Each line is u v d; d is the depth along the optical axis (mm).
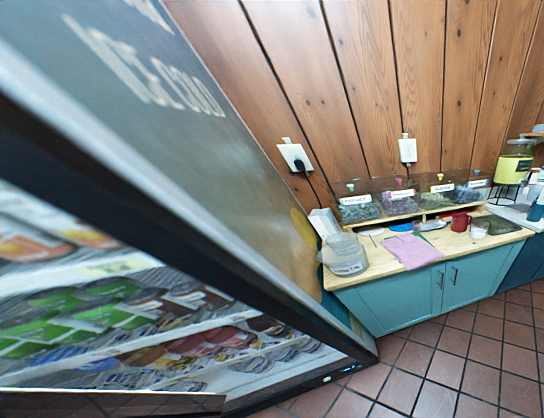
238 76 537
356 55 592
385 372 1048
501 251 919
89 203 169
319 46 552
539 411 884
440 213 1071
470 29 646
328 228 771
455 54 680
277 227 484
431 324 1300
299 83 591
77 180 157
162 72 306
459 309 1402
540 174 1236
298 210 754
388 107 721
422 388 977
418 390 970
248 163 480
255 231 373
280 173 748
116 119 200
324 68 587
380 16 553
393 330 1153
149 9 348
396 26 579
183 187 247
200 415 630
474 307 1414
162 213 209
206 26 464
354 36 563
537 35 730
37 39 163
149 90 263
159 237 208
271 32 504
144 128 229
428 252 706
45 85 156
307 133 688
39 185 151
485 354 1116
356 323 890
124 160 191
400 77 670
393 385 993
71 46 188
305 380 771
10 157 137
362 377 1029
